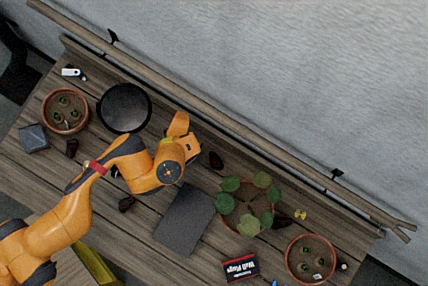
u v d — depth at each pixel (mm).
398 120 1278
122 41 2030
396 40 977
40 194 2482
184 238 2442
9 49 3109
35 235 1936
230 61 1564
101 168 1994
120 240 2463
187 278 2448
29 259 1984
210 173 2507
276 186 2276
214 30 1422
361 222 2361
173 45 1729
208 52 1601
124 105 2220
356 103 1327
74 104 2423
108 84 2548
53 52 3068
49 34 2678
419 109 1168
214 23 1380
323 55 1195
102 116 2214
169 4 1436
